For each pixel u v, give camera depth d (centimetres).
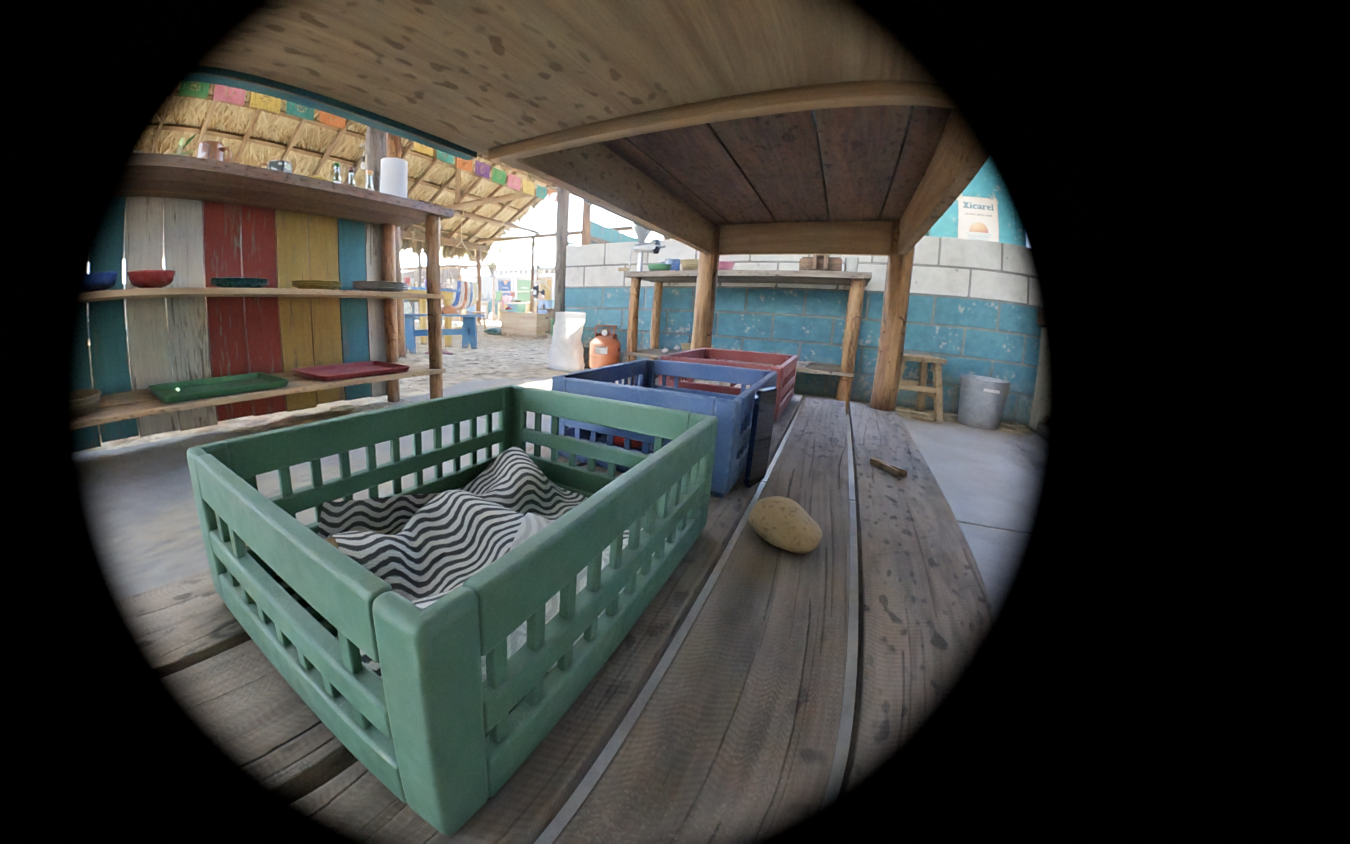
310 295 162.1
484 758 18.0
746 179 91.0
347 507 42.0
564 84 35.7
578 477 56.9
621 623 29.9
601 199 78.1
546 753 22.6
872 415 112.1
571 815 39.5
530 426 191.3
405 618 14.7
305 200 160.3
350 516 42.3
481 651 17.0
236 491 23.6
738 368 90.6
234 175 122.1
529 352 525.9
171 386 140.8
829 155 71.6
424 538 38.9
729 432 55.8
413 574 35.0
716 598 37.1
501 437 60.7
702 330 147.0
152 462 127.6
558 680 23.5
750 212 120.5
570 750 22.9
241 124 608.8
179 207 141.3
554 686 23.1
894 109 50.5
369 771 20.5
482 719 17.5
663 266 292.2
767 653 30.3
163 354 145.2
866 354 268.2
